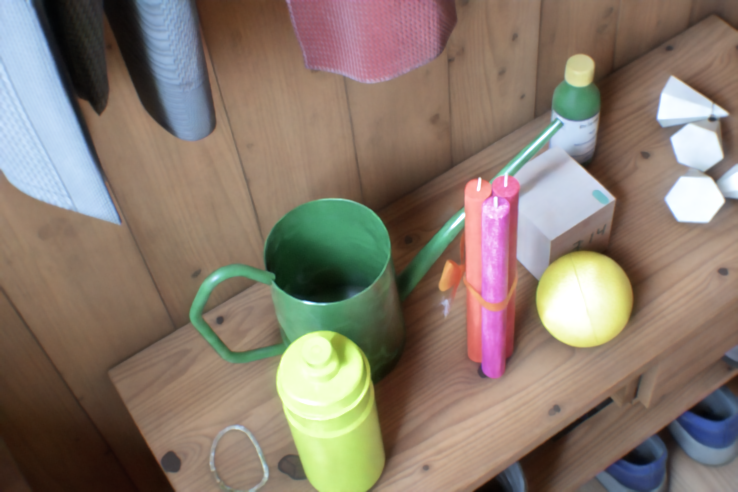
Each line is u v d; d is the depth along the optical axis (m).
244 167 0.954
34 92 0.550
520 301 1.042
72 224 0.878
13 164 0.624
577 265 0.956
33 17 0.505
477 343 0.978
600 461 1.231
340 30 0.738
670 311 1.021
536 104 1.164
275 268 0.964
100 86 0.644
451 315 1.039
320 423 0.814
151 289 0.995
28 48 0.523
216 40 0.832
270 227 1.036
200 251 0.998
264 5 0.837
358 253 1.011
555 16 1.074
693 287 1.034
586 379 0.987
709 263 1.049
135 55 0.673
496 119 1.137
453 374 1.001
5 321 0.910
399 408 0.986
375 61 0.738
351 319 0.904
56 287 0.918
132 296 0.986
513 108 1.142
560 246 1.000
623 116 1.167
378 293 0.904
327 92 0.950
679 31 1.235
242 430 0.984
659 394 1.096
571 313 0.947
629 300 0.961
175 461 0.974
